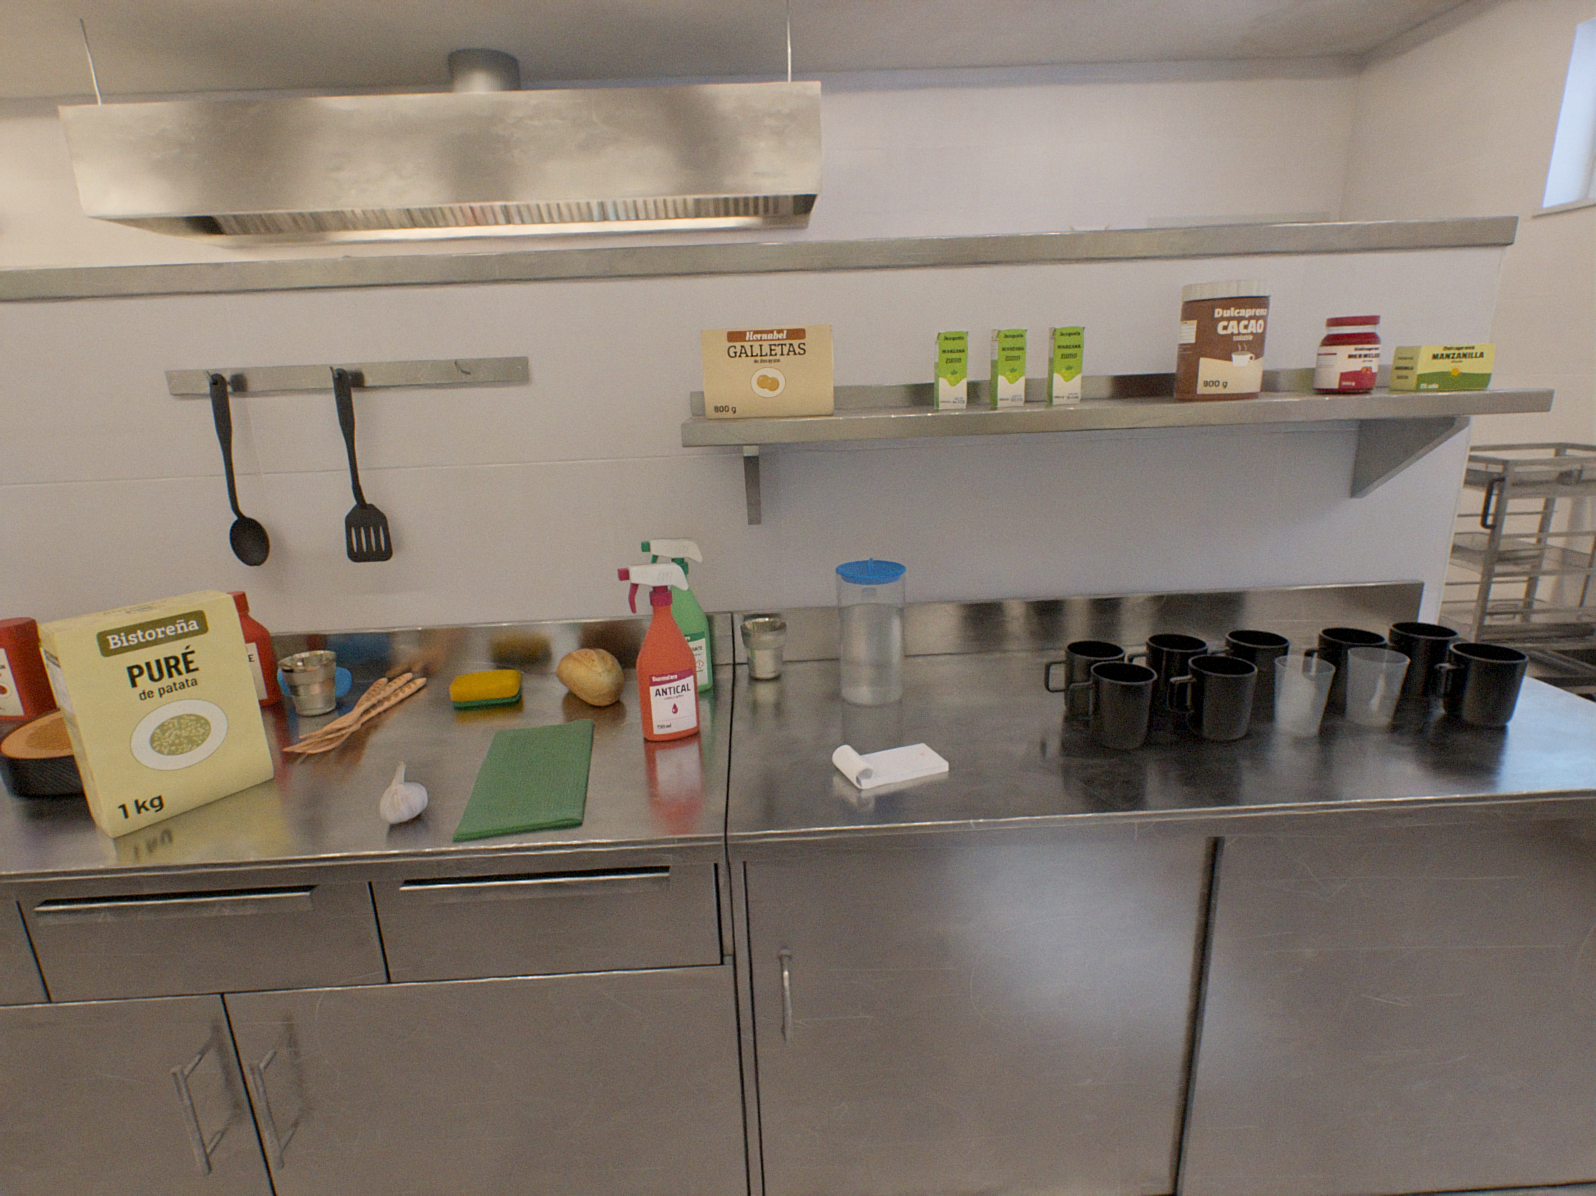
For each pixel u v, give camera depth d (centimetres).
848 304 138.5
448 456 142.9
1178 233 136.5
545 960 104.0
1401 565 154.4
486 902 101.5
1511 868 106.2
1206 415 121.3
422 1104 109.4
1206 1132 116.3
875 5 349.1
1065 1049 114.2
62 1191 111.2
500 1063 108.1
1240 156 443.1
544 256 134.1
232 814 105.6
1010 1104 116.5
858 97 429.1
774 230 445.0
